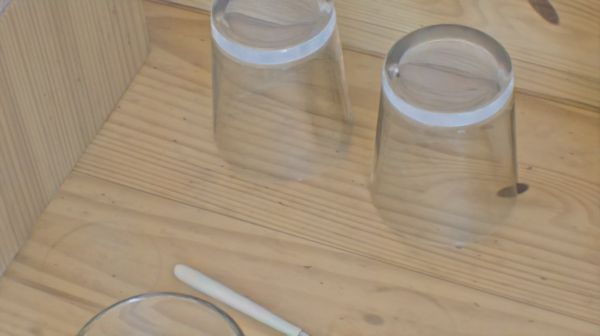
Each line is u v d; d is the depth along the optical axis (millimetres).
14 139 659
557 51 716
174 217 704
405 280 670
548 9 696
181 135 742
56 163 708
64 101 698
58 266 687
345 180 714
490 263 674
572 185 703
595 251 675
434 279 669
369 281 671
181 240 694
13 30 631
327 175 717
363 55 774
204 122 747
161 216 705
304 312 661
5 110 643
